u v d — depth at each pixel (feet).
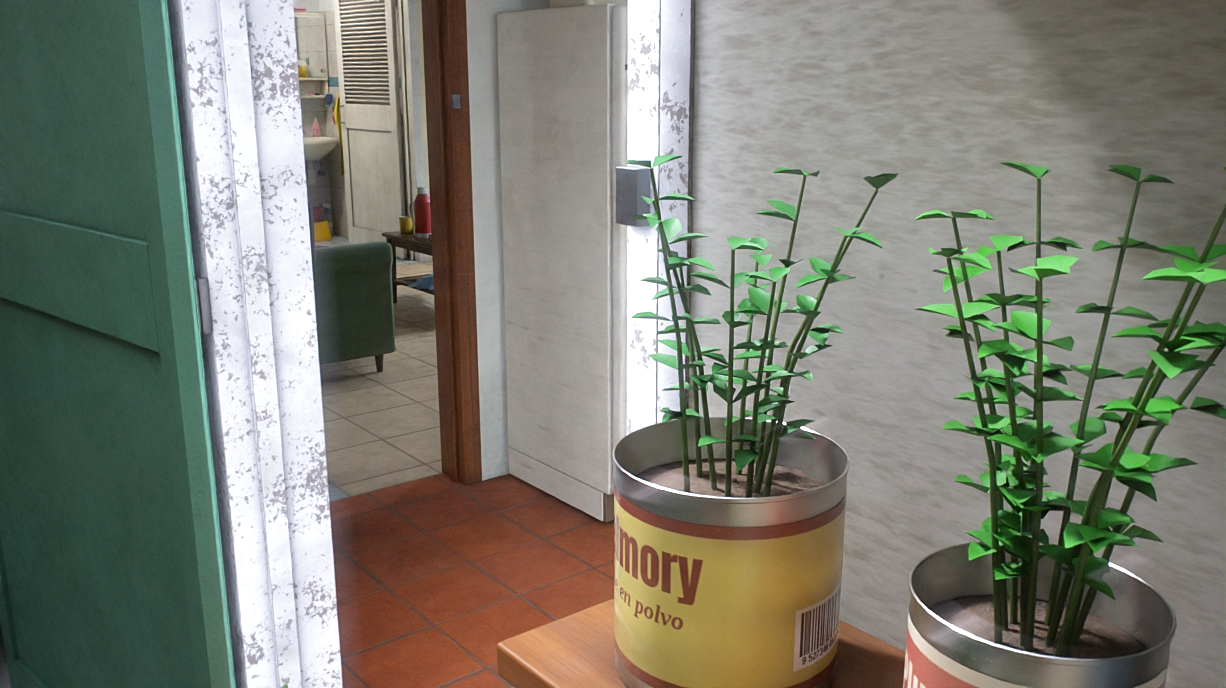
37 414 6.385
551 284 10.518
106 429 5.737
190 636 5.515
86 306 5.524
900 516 2.015
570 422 10.633
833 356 2.083
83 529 6.237
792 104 2.065
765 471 1.997
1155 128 1.539
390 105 24.780
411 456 12.468
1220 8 1.448
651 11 2.319
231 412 5.204
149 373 5.253
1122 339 1.626
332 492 11.388
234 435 5.236
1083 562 1.300
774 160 2.124
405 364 16.388
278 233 5.178
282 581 5.507
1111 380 1.650
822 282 2.076
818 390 2.128
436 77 10.625
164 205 4.799
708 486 1.910
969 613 1.538
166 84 4.716
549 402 10.876
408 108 24.469
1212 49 1.464
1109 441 1.667
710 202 2.287
